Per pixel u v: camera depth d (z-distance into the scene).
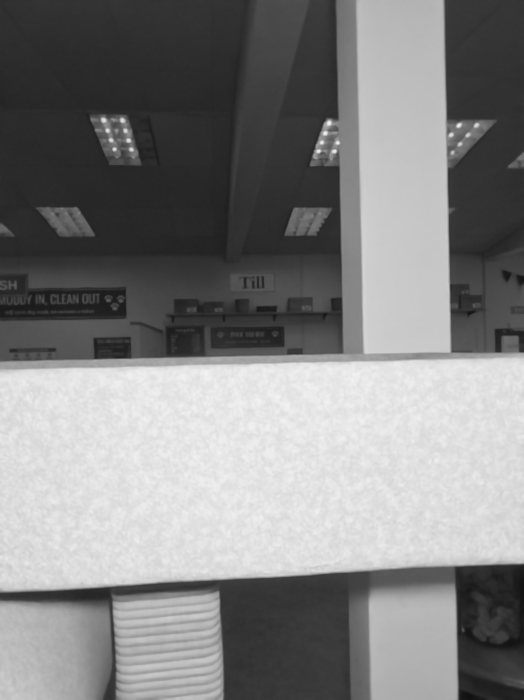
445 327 0.981
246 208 6.109
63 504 0.340
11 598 0.479
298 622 3.728
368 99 0.969
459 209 8.027
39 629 0.484
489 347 10.203
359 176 0.973
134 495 0.343
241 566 0.350
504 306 10.227
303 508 0.353
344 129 1.074
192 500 0.346
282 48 2.876
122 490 0.343
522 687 1.774
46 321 9.528
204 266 9.758
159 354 9.147
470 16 3.387
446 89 4.714
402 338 0.974
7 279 6.616
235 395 0.349
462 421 0.362
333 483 0.355
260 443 0.351
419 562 0.362
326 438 0.355
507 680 1.800
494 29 3.570
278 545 0.352
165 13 3.309
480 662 1.892
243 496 0.349
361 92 0.968
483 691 1.869
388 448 0.359
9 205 7.361
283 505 0.352
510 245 9.252
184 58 3.989
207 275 9.763
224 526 0.349
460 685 1.919
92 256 9.594
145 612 0.548
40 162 6.204
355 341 1.025
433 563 0.365
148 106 5.094
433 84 0.979
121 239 8.844
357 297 1.004
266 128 3.912
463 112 5.383
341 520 0.354
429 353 0.801
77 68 4.149
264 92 3.364
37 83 4.468
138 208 7.602
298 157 6.282
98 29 3.511
